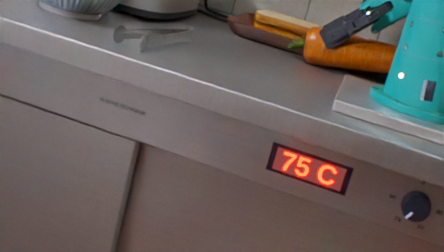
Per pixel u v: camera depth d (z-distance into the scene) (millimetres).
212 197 904
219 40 1088
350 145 761
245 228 901
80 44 817
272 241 895
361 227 861
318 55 1065
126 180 899
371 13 993
